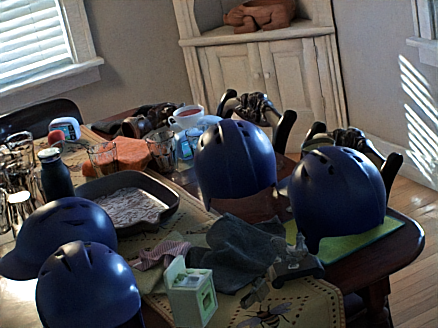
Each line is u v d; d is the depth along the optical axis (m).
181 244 2.238
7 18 4.251
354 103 4.445
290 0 4.479
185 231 2.398
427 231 3.733
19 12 4.275
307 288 2.029
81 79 4.455
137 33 4.544
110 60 4.517
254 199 2.496
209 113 4.789
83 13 4.364
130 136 3.072
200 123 2.908
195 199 2.563
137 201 2.604
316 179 2.075
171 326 1.993
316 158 2.115
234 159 2.340
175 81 4.708
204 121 2.891
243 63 4.609
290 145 4.715
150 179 2.634
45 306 1.878
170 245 2.252
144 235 2.422
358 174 2.059
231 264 2.146
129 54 4.554
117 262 1.916
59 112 3.339
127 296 1.885
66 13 4.335
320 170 2.080
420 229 2.175
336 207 2.052
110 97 4.569
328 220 2.069
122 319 1.828
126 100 4.612
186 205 2.539
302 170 2.121
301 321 1.960
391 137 4.259
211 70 4.681
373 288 2.190
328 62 4.437
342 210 2.052
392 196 4.074
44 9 4.314
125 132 3.069
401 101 4.090
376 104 4.277
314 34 4.392
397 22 3.917
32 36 4.340
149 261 2.221
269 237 2.234
